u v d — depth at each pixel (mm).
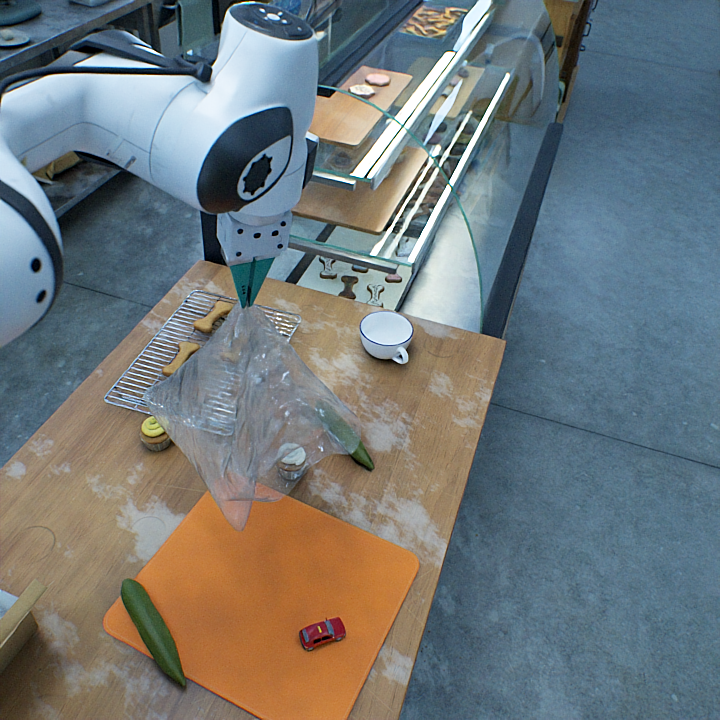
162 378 1370
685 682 1924
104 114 544
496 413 2635
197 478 1199
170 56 4707
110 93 539
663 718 1848
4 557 1063
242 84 542
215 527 1127
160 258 3205
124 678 945
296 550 1107
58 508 1134
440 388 1410
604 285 3321
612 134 4635
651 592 2123
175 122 529
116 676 946
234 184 549
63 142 537
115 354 1410
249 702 932
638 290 3312
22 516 1118
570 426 2615
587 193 3993
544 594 2090
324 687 954
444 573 2116
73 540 1093
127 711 914
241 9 563
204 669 959
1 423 2414
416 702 1829
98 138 558
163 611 1016
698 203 4008
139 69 510
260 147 547
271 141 555
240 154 537
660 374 2874
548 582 2121
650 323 3127
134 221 3416
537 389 2751
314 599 1048
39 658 956
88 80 536
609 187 4069
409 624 1033
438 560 1117
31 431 2399
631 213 3860
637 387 2805
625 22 6578
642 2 7154
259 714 922
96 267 3117
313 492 1196
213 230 1639
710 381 2866
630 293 3288
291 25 566
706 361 2960
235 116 535
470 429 1333
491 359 1488
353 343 1492
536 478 2417
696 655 1985
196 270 1642
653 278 3398
